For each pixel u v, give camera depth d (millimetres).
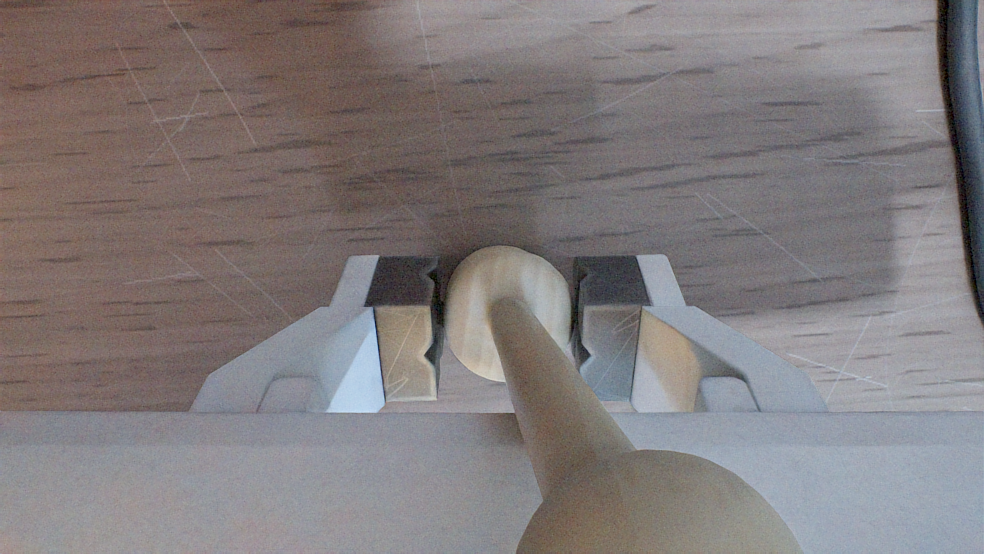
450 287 107
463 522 56
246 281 129
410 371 106
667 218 133
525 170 130
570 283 133
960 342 138
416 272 107
